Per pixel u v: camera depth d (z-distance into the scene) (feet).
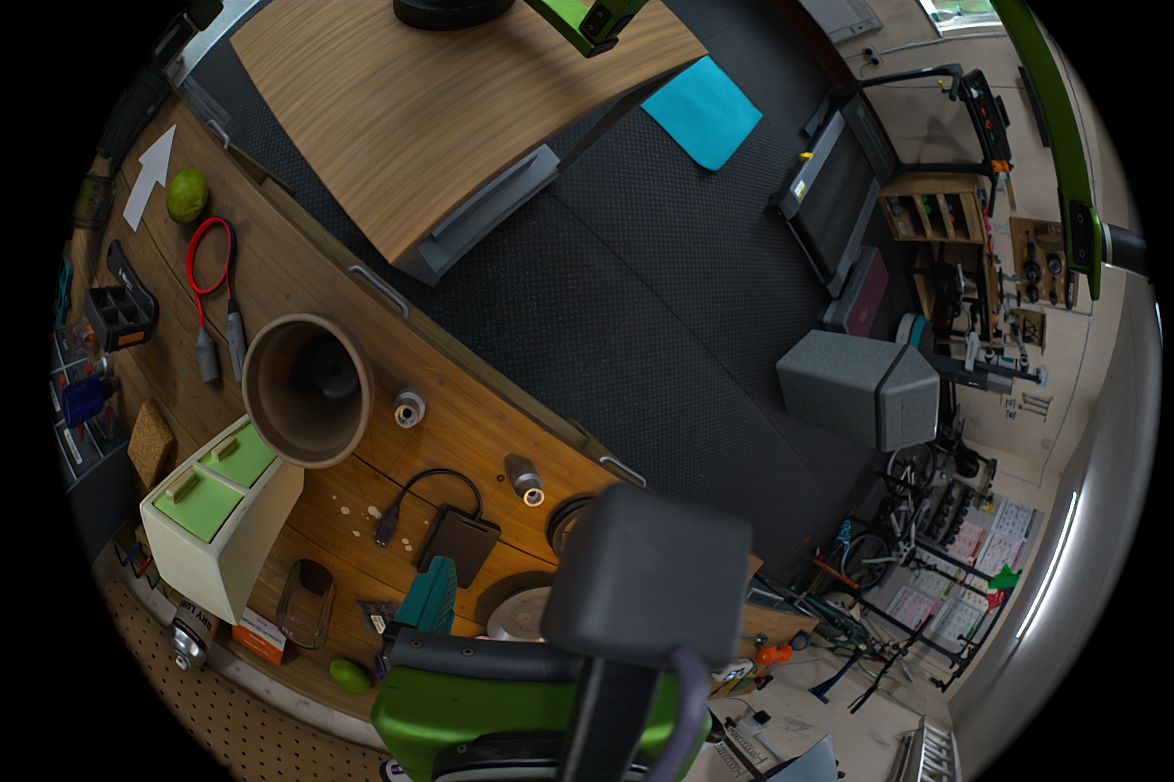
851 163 5.332
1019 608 3.828
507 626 1.265
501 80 1.056
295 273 0.812
